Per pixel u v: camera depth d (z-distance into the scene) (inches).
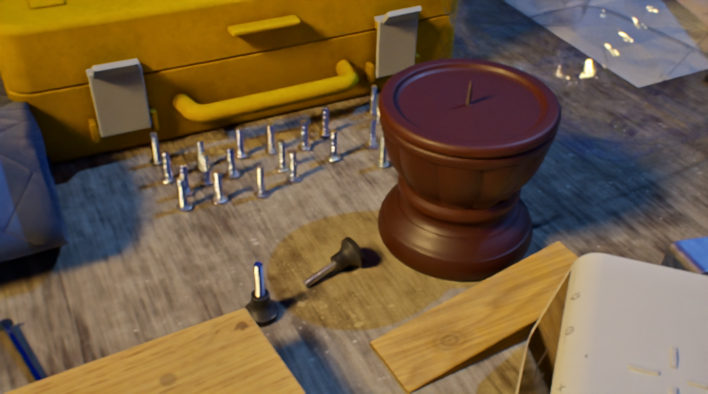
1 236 20.28
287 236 23.24
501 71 22.19
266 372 16.94
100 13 24.01
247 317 18.20
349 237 21.93
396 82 21.48
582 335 15.91
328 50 27.89
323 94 27.09
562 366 15.54
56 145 25.43
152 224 23.58
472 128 19.97
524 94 21.36
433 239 21.58
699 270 20.27
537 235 23.49
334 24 27.42
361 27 27.98
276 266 22.20
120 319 20.53
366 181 25.50
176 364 17.09
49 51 23.72
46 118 24.80
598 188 25.40
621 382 14.95
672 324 16.15
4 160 20.95
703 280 17.20
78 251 22.59
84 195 24.65
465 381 19.10
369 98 29.71
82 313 20.69
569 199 24.92
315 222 23.78
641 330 16.00
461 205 20.80
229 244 22.91
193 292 21.33
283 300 21.14
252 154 26.61
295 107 28.61
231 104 25.87
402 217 22.24
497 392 18.86
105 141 26.08
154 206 24.27
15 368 19.27
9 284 21.52
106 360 17.17
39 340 19.96
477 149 19.01
